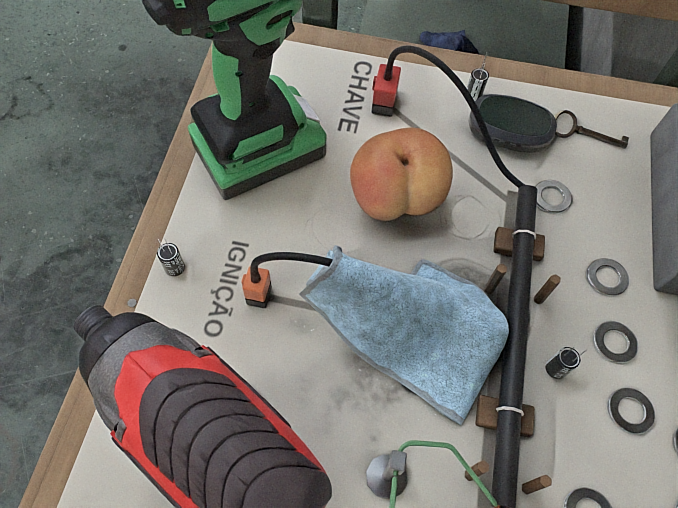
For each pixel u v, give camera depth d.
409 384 0.509
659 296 0.560
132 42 1.744
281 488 0.274
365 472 0.484
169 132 1.610
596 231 0.589
